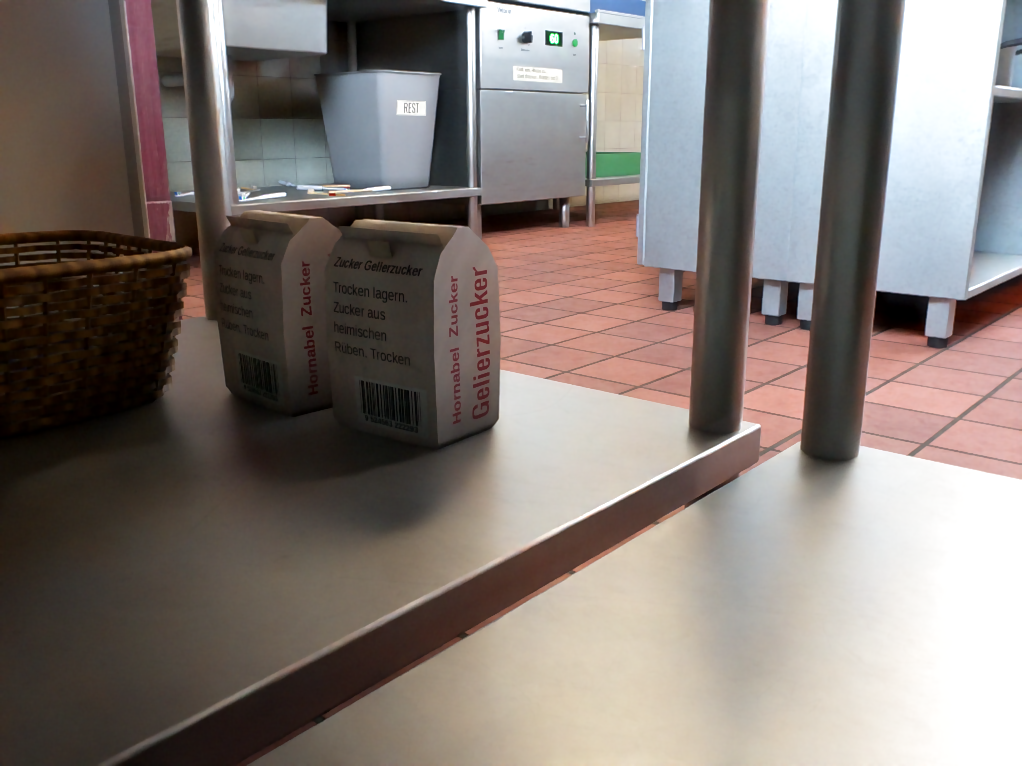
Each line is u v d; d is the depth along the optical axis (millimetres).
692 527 500
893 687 356
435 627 433
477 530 497
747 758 316
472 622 454
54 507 529
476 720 337
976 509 522
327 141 3395
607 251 3202
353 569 453
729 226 615
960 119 1654
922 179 1716
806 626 400
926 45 1665
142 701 349
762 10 583
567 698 350
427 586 436
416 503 533
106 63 967
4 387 630
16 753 320
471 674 365
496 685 358
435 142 3567
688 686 357
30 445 633
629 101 5283
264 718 364
